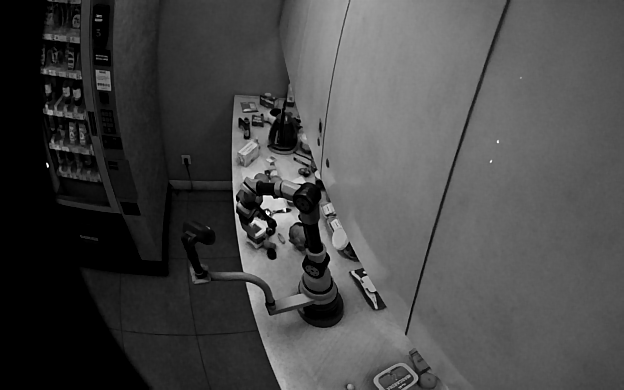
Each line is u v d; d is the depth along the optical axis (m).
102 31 0.406
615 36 0.232
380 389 0.555
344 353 0.655
